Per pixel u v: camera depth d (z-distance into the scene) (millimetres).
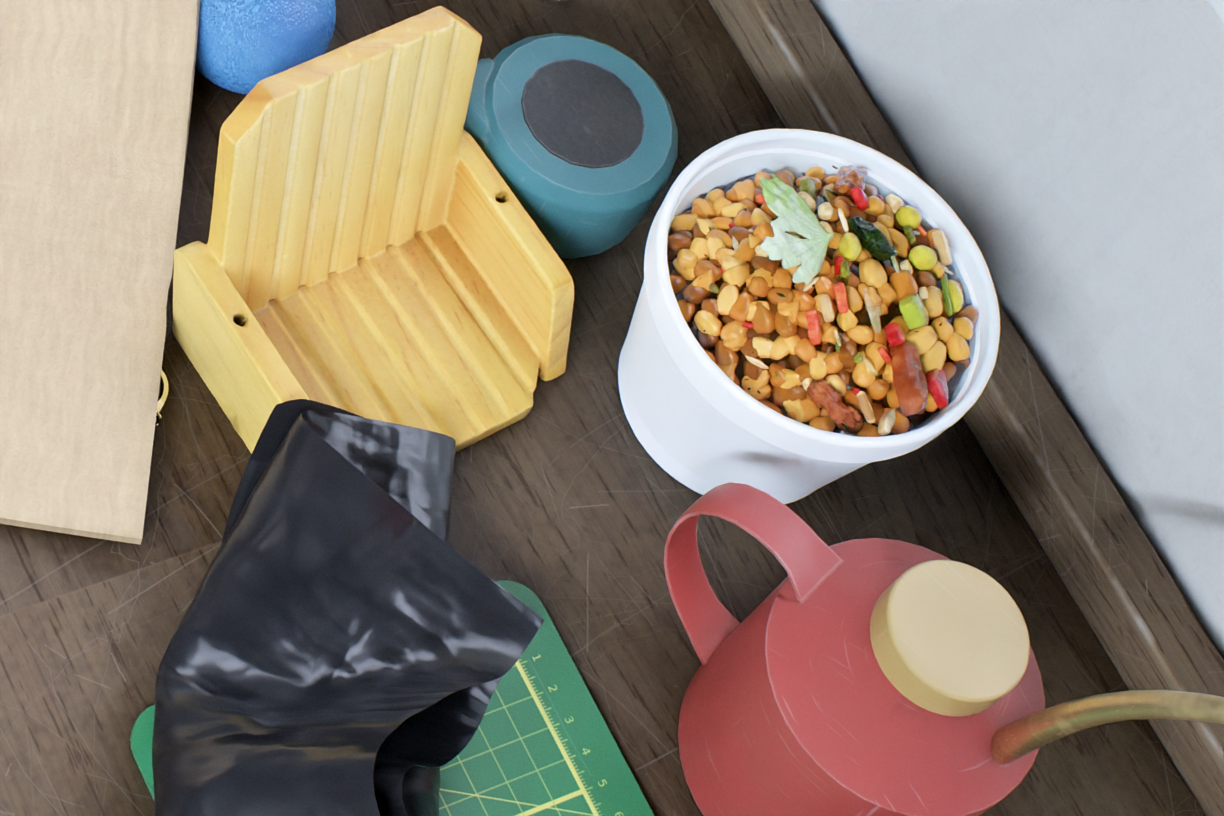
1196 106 773
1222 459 801
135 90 823
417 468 778
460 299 830
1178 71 775
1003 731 713
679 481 822
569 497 813
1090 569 821
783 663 722
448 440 786
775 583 813
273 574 748
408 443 778
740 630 757
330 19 834
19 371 785
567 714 774
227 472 792
